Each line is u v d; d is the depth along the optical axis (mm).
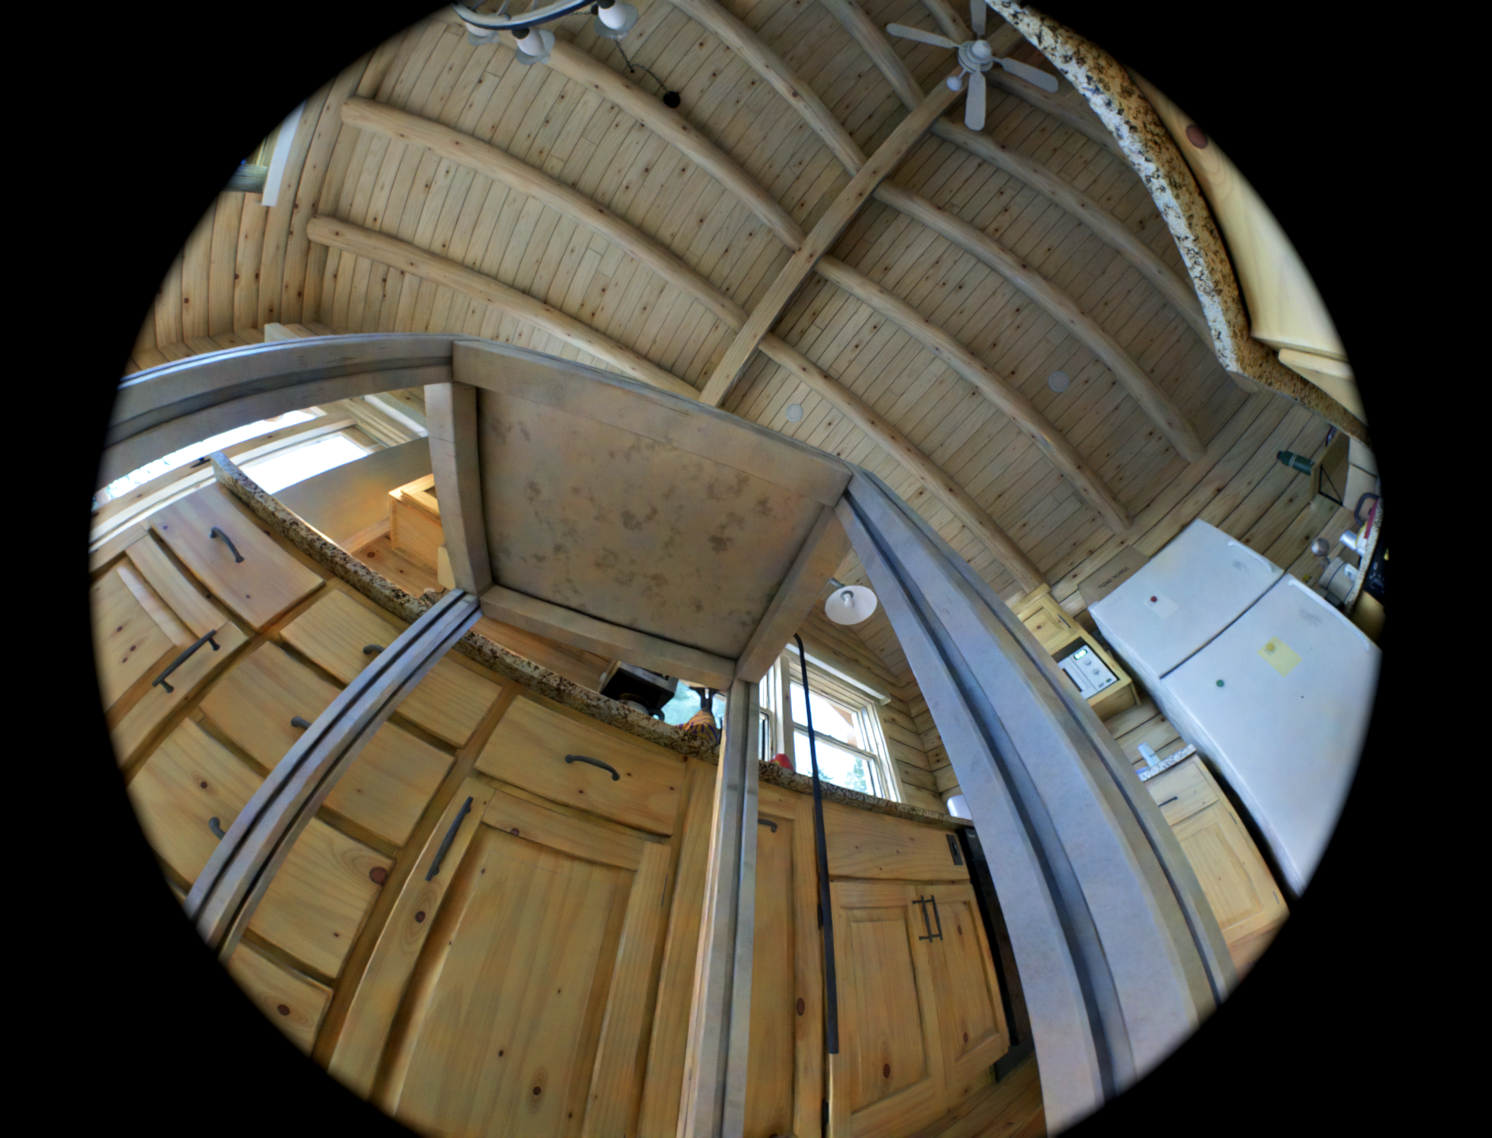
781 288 2154
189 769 140
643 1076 235
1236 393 1152
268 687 276
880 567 183
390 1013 147
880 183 1748
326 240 993
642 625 445
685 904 455
